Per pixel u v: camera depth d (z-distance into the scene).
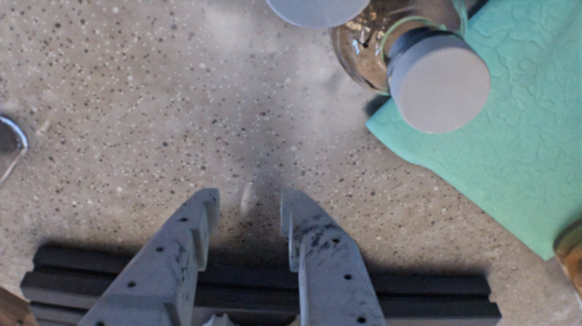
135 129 0.232
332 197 0.267
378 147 0.245
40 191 0.258
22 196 0.260
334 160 0.249
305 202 0.098
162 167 0.249
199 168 0.250
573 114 0.232
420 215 0.280
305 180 0.258
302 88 0.220
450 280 0.319
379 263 0.309
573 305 0.369
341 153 0.247
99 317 0.067
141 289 0.073
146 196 0.262
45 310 0.273
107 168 0.248
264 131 0.236
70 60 0.204
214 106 0.225
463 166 0.253
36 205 0.265
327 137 0.239
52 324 0.284
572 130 0.239
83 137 0.234
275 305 0.282
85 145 0.237
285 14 0.091
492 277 0.329
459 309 0.297
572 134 0.241
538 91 0.219
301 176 0.256
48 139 0.233
